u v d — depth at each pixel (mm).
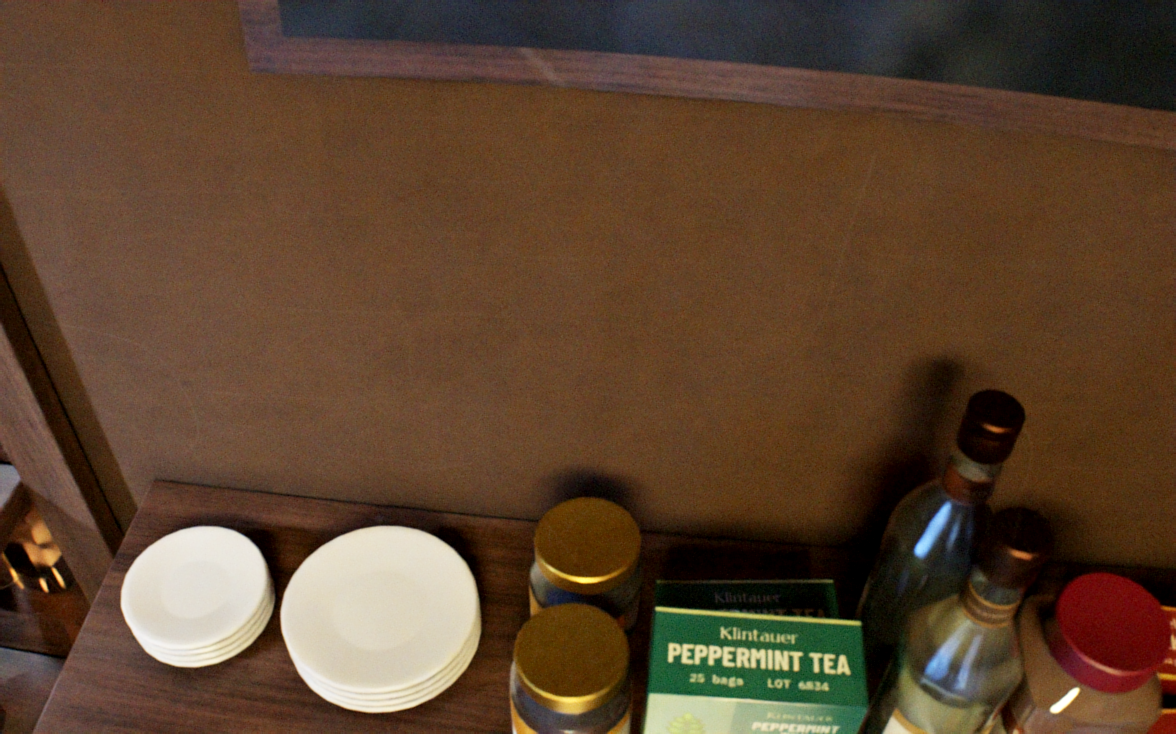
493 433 826
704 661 631
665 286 709
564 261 702
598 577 701
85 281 754
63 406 857
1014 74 563
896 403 764
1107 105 570
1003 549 514
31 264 747
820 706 611
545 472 852
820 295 702
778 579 769
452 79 602
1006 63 559
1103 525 838
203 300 757
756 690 618
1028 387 740
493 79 600
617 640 667
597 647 663
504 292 726
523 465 849
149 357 805
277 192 683
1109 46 544
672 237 681
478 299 732
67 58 623
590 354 758
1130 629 591
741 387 767
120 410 853
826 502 847
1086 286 674
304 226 701
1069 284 674
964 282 682
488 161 653
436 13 573
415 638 762
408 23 578
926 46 558
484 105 626
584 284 714
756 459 819
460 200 676
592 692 639
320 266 724
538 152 646
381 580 799
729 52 574
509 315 740
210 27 602
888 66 569
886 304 701
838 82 580
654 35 571
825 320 716
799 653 636
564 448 830
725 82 588
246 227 706
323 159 662
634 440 816
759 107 610
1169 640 584
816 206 653
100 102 644
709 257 689
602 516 740
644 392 780
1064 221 641
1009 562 515
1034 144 606
